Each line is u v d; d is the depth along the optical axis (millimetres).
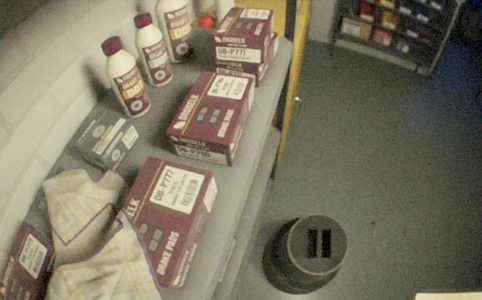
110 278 207
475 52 2802
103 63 525
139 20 405
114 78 396
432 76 2156
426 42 1662
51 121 412
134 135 446
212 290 318
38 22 291
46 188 307
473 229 1108
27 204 371
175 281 262
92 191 343
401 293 995
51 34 336
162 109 502
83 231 312
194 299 291
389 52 2168
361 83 2010
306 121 1749
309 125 1726
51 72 374
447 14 1308
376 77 2073
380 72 2128
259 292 1110
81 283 187
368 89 1961
